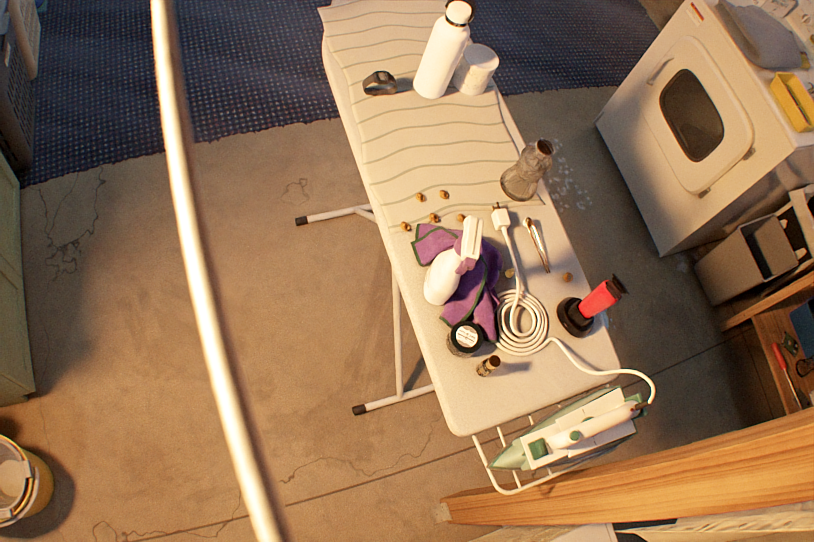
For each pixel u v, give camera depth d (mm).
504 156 1259
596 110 2637
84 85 2104
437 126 1251
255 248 2015
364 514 1759
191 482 1675
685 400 2160
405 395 1911
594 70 2744
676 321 2289
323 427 1838
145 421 1711
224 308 101
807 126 1530
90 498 1569
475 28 2665
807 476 502
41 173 1924
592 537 1338
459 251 947
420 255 1114
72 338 1745
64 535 1498
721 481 639
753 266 2065
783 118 1593
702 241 2380
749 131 1711
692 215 2114
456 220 1172
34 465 1404
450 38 1103
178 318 1862
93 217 1917
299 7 2487
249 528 1662
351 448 1832
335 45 1281
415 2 1394
